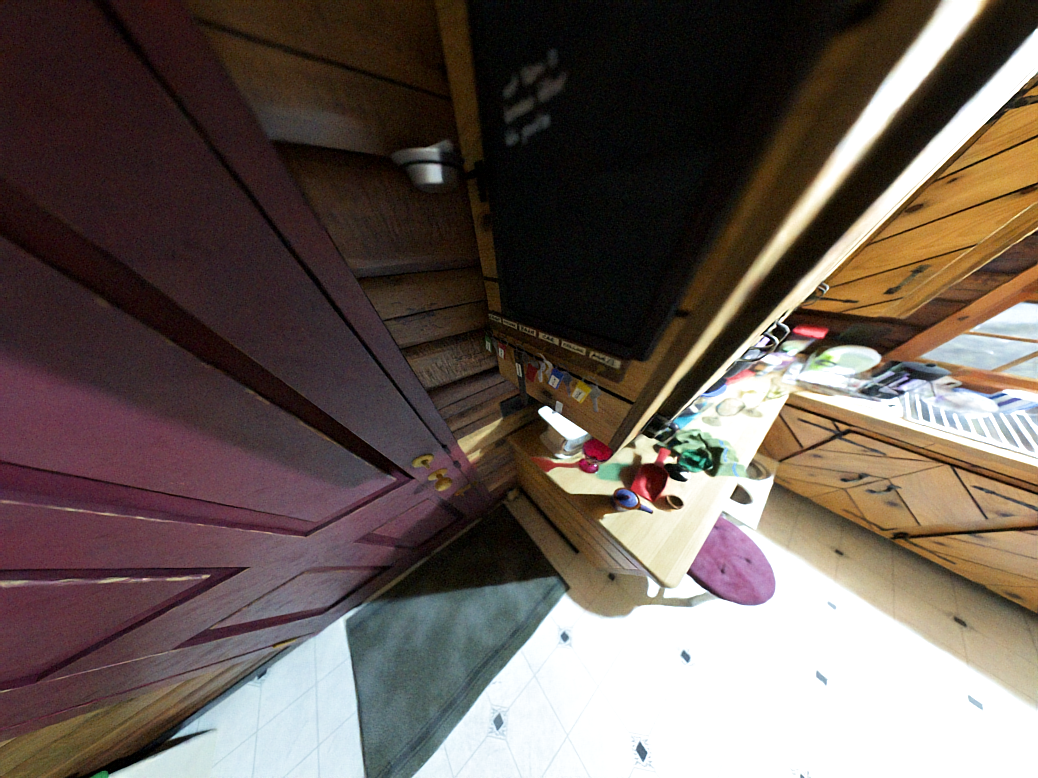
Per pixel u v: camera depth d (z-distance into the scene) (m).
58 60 0.132
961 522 0.890
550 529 1.237
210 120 0.167
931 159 0.181
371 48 0.194
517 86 0.175
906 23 0.079
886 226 0.787
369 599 1.014
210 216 0.192
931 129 0.115
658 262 0.167
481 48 0.175
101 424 0.233
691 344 0.191
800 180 0.111
